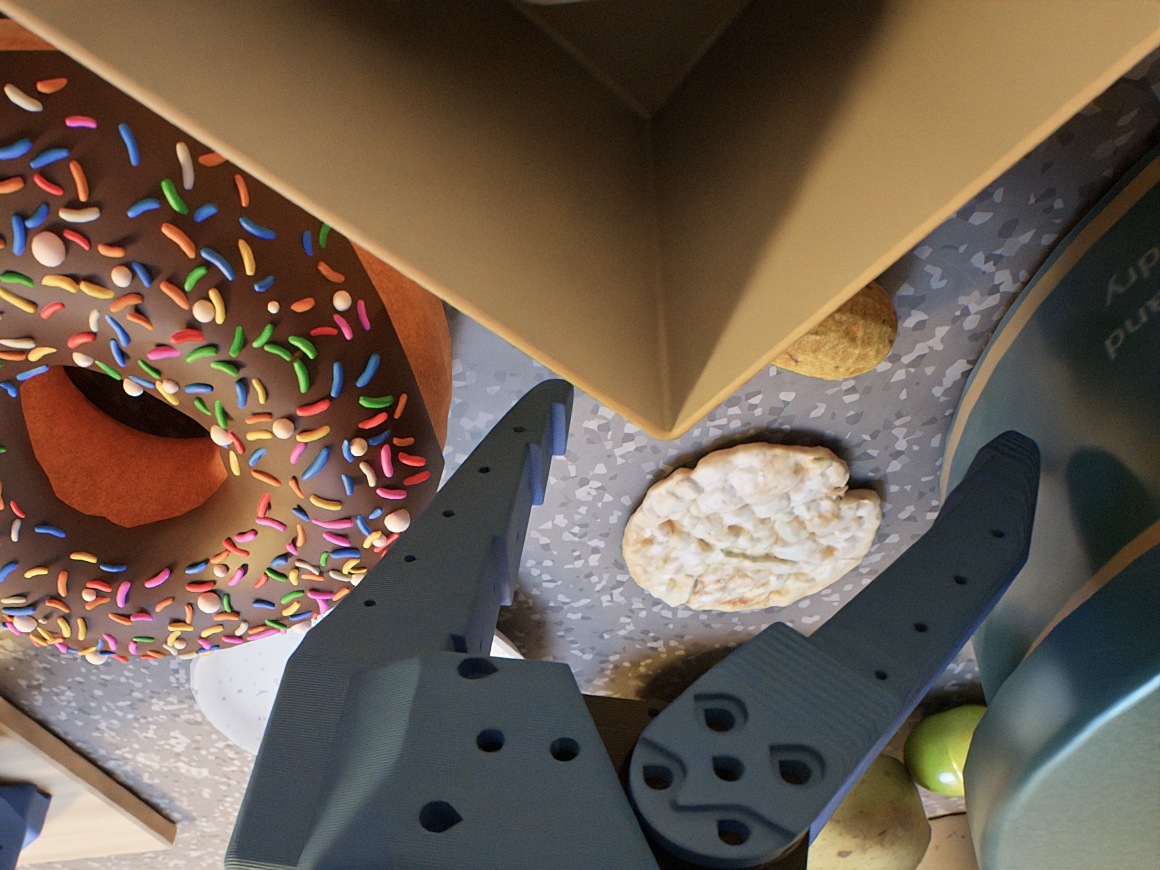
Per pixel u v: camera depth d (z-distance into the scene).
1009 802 0.141
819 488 0.193
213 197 0.119
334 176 0.090
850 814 0.246
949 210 0.084
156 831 0.350
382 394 0.138
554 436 0.157
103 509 0.172
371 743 0.114
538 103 0.120
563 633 0.247
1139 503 0.126
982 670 0.173
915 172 0.088
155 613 0.177
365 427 0.139
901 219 0.087
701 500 0.197
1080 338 0.141
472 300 0.095
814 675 0.109
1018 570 0.129
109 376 0.185
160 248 0.120
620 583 0.229
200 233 0.120
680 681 0.262
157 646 0.184
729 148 0.117
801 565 0.212
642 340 0.112
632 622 0.241
